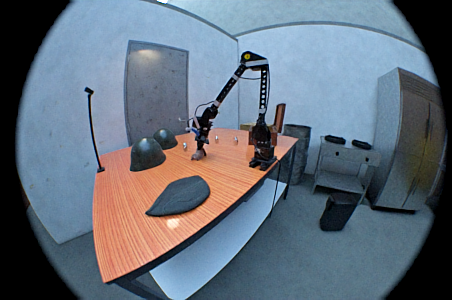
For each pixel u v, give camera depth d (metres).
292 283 0.510
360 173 1.503
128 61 0.879
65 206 0.430
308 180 1.945
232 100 2.522
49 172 0.312
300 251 0.787
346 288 0.262
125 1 0.451
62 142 0.462
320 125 1.854
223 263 0.608
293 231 1.031
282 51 1.858
